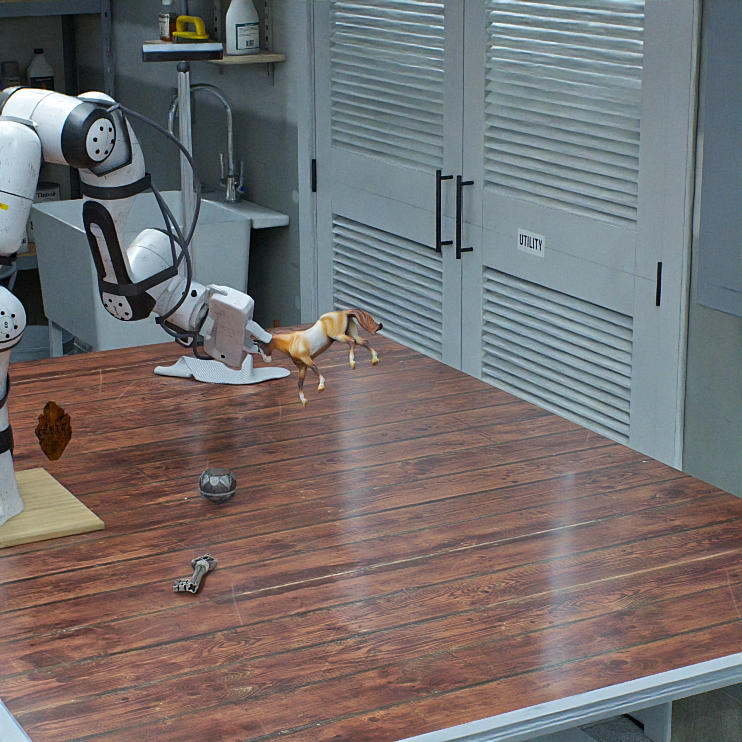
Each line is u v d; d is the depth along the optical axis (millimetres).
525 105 3988
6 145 2753
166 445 3255
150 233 3167
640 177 3642
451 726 2179
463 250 4249
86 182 2998
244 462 3158
